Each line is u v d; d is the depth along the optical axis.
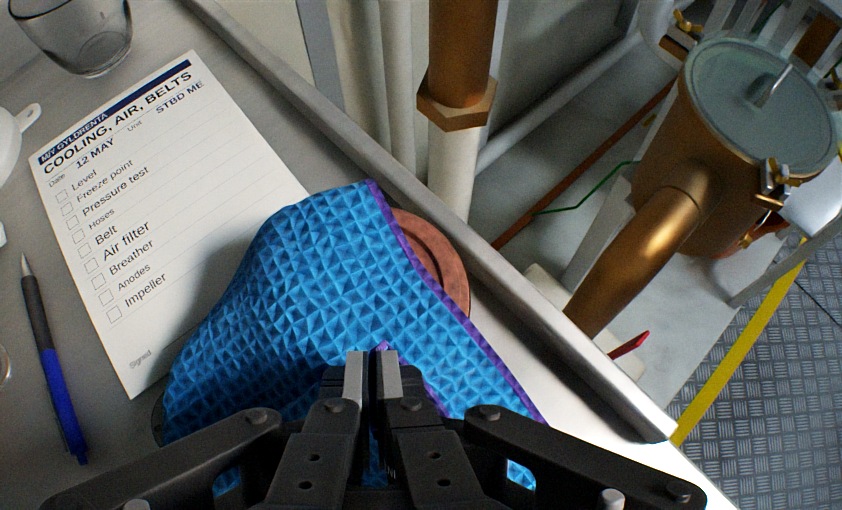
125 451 0.247
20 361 0.266
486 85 0.410
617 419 0.254
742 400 1.069
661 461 0.244
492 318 0.278
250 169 0.316
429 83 0.413
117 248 0.294
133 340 0.270
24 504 0.231
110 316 0.276
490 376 0.220
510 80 1.127
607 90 1.319
